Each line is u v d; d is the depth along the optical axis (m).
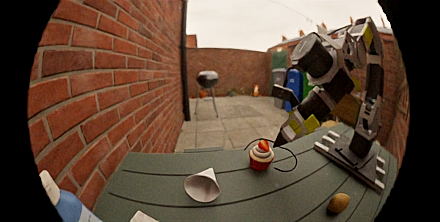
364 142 0.138
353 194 0.082
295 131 0.156
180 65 1.885
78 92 0.155
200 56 3.808
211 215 0.151
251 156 0.264
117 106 0.367
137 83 0.541
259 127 1.806
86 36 0.136
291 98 0.195
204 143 1.405
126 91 0.434
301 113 0.180
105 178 0.219
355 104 0.399
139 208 0.136
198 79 2.086
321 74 0.126
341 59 0.095
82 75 0.164
